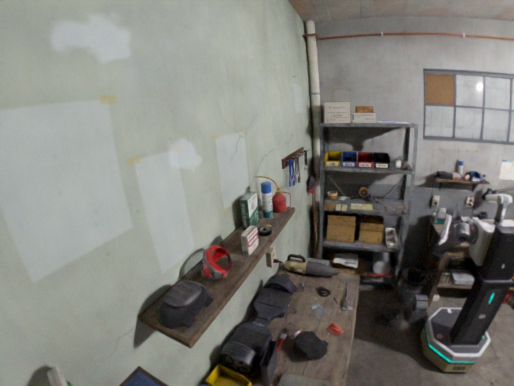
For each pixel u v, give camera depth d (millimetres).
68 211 399
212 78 834
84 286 425
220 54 864
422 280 1965
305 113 2198
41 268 338
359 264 2555
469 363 1095
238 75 1008
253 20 1099
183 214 745
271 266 1440
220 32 846
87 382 386
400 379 1284
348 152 2303
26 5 251
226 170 974
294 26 1800
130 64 506
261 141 1283
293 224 1982
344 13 1844
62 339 355
